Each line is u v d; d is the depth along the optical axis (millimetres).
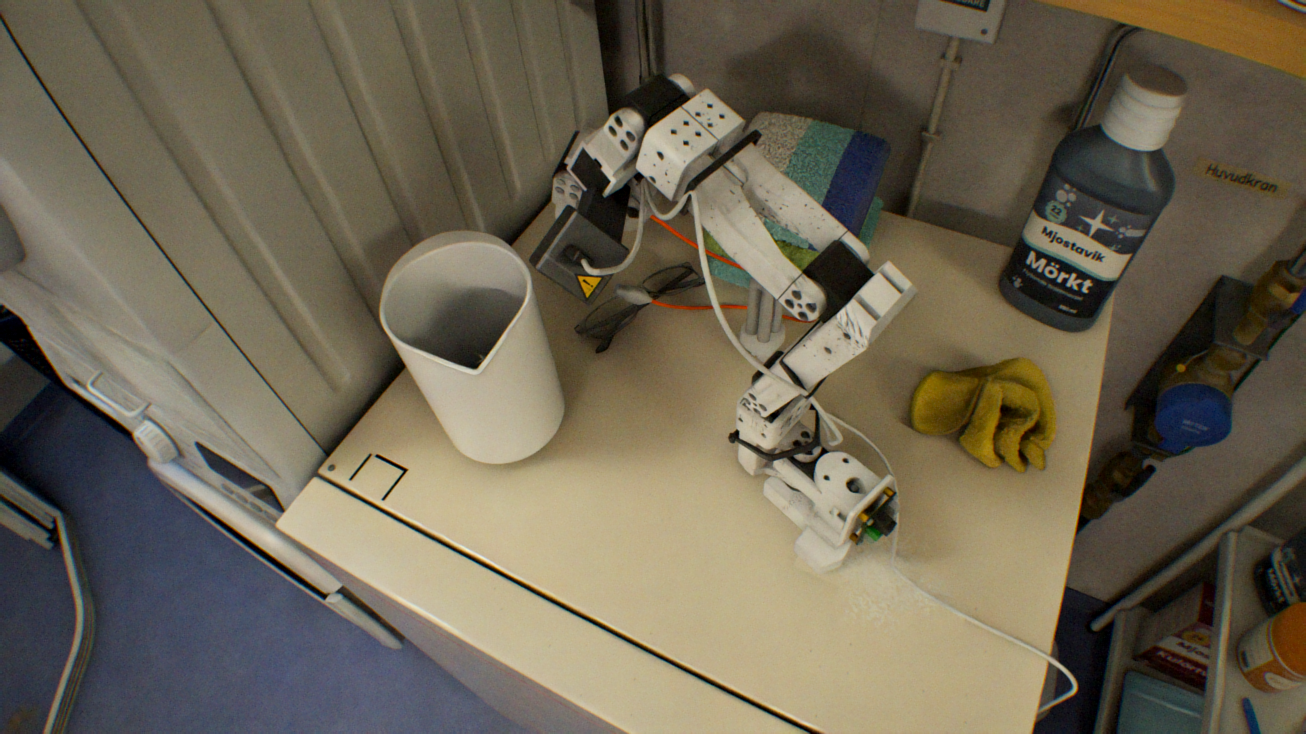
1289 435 819
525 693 621
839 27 732
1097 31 610
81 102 348
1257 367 777
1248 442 862
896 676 482
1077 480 560
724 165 381
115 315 453
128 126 378
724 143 378
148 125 389
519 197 770
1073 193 551
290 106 475
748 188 385
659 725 472
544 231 774
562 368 660
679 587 530
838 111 809
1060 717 1233
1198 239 706
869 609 511
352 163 546
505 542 559
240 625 1428
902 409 611
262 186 478
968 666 482
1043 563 522
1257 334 677
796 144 676
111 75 358
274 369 545
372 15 509
